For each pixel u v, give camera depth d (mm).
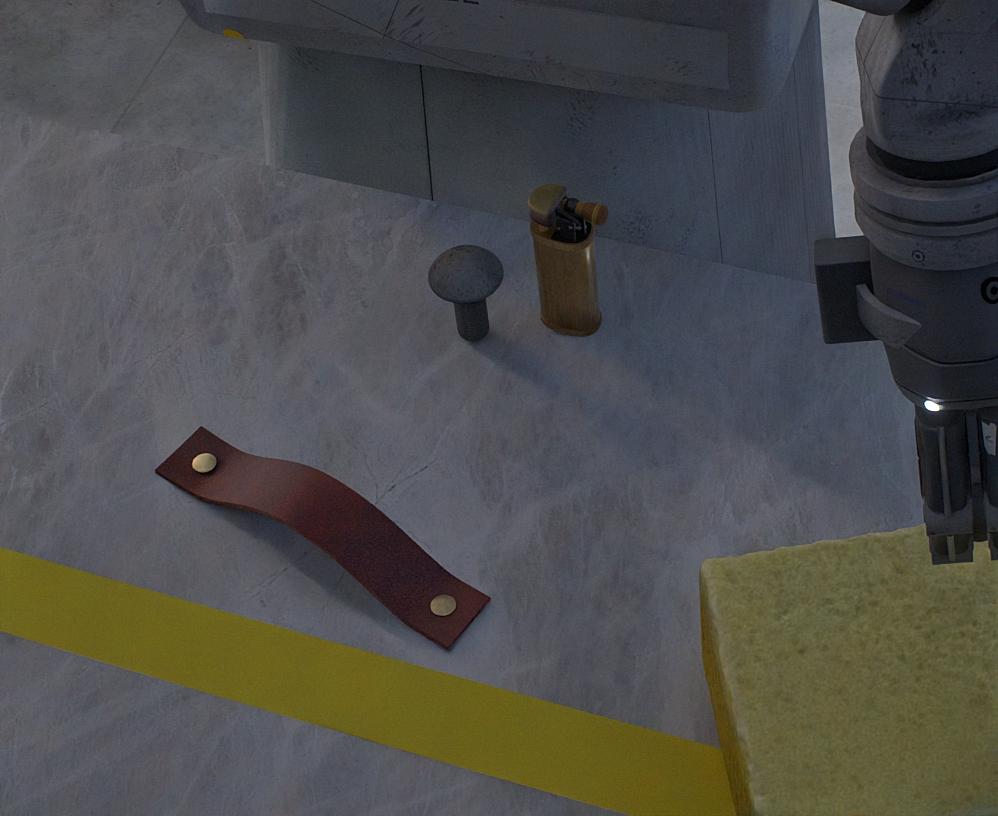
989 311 724
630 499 990
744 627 864
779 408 1014
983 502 776
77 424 1043
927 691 839
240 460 1016
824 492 984
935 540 795
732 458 999
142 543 998
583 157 1152
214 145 2298
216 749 930
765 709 841
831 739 831
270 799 913
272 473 995
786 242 1408
